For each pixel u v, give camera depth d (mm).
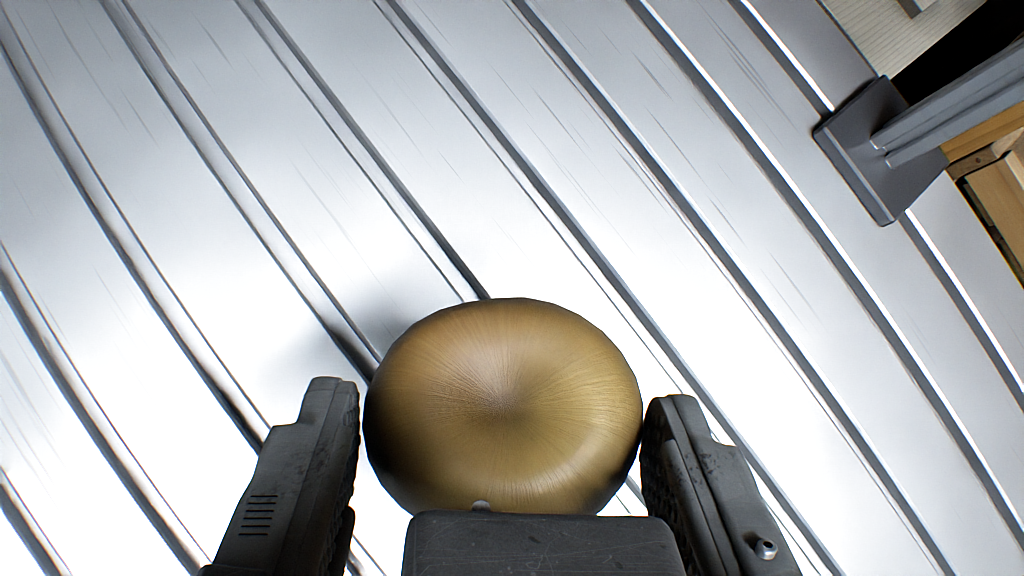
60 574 258
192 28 302
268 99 304
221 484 271
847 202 354
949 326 354
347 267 297
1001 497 346
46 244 272
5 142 275
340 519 156
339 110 314
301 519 125
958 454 341
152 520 263
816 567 327
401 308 299
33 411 259
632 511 314
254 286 288
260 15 322
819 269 343
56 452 259
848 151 346
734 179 342
